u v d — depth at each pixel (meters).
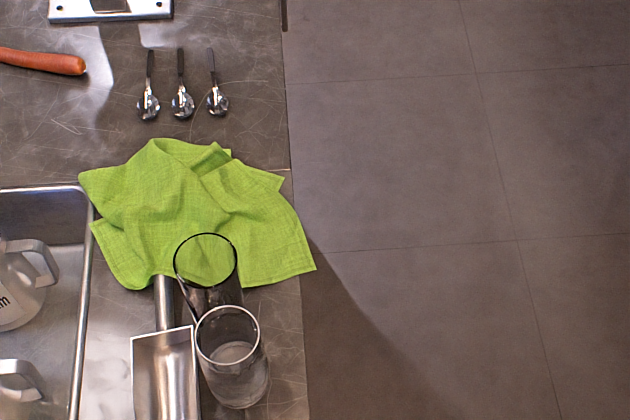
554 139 2.179
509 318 1.890
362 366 1.821
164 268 0.870
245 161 0.991
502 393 1.791
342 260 1.969
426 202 2.064
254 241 0.920
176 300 0.887
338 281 1.937
